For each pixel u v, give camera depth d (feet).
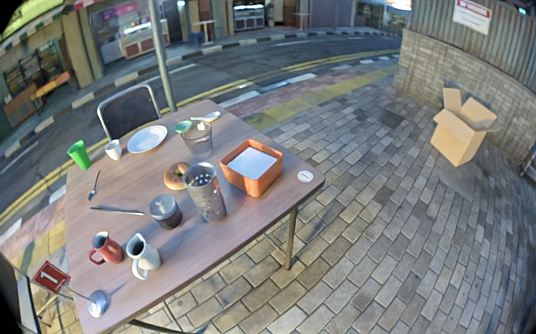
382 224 4.294
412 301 2.917
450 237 3.819
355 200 4.843
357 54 16.460
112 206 1.670
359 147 6.338
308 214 4.579
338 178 5.383
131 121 3.657
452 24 6.087
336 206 4.720
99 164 2.131
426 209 4.515
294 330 2.785
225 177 1.904
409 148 6.374
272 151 1.947
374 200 4.822
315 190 1.925
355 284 3.361
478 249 3.404
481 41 5.376
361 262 3.678
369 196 4.909
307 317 2.962
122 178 1.958
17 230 3.136
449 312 2.541
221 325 2.813
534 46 3.009
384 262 3.624
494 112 6.185
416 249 3.745
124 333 2.334
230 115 2.861
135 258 1.091
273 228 4.326
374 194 4.949
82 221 1.489
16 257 2.467
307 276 3.538
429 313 2.651
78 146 1.974
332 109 8.130
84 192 1.771
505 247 3.203
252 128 2.607
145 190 1.845
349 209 4.649
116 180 1.932
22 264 2.425
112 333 2.251
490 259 3.108
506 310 1.974
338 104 8.490
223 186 1.908
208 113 2.928
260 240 4.120
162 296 1.137
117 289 1.096
